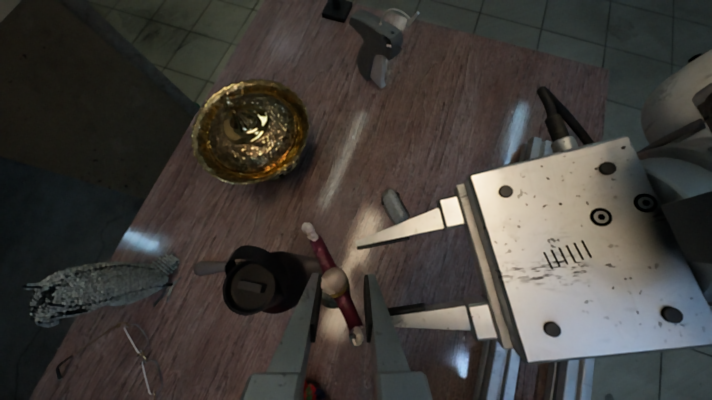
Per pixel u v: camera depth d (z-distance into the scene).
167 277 0.429
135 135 0.595
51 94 0.436
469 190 0.131
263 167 0.401
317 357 0.414
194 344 0.420
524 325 0.109
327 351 0.416
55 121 0.452
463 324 0.128
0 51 0.368
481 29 1.557
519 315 0.110
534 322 0.108
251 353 0.416
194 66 1.494
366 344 0.419
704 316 0.095
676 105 0.129
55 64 0.428
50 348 1.093
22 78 0.398
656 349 0.096
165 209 0.483
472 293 0.439
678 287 0.098
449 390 0.400
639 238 0.104
